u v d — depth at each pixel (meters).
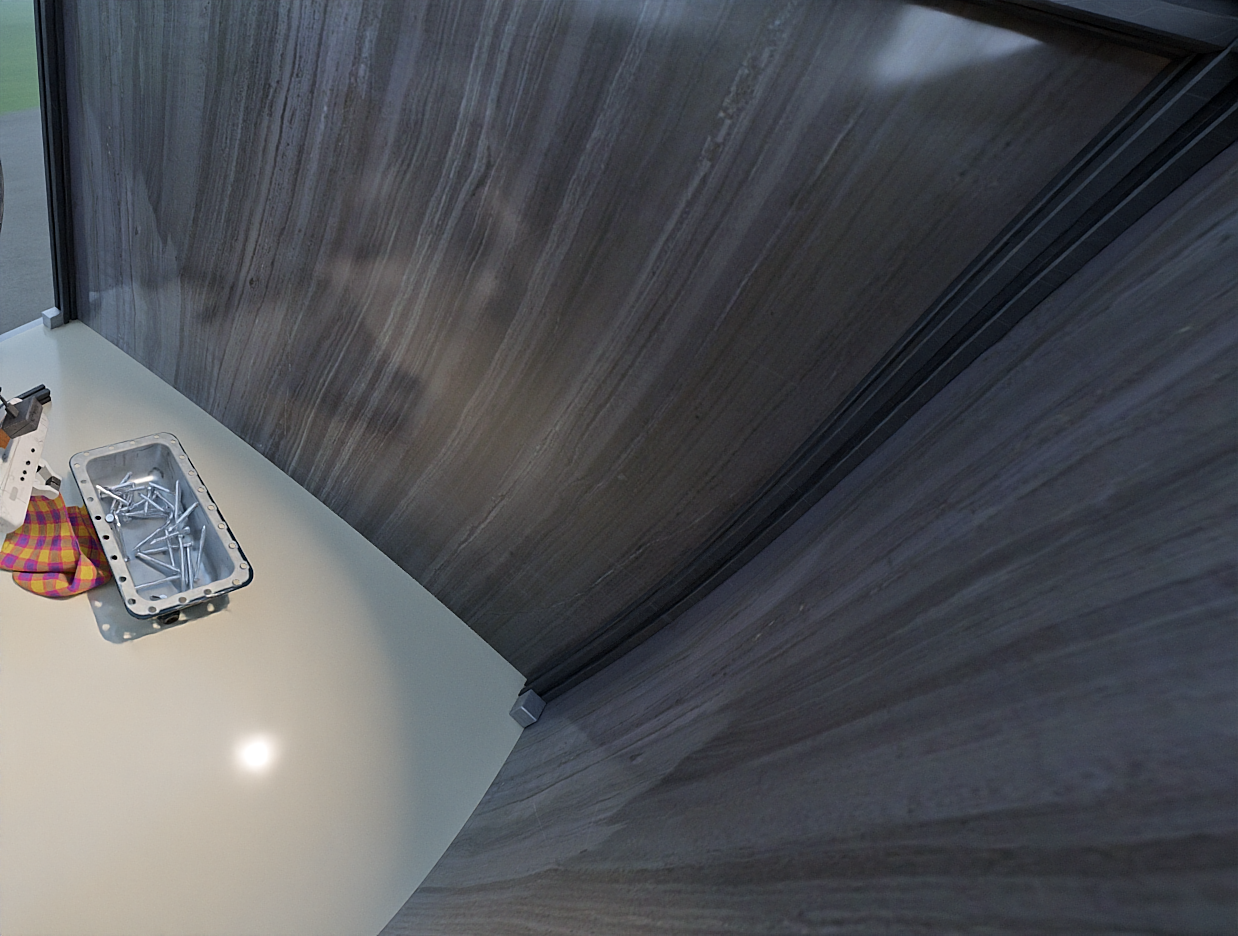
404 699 0.672
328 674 0.711
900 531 0.130
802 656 0.177
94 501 0.836
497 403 0.558
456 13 0.358
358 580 0.811
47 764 0.646
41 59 0.851
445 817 0.550
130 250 1.017
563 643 0.586
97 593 0.819
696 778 0.216
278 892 0.519
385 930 0.459
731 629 0.281
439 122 0.447
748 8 0.151
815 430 0.233
